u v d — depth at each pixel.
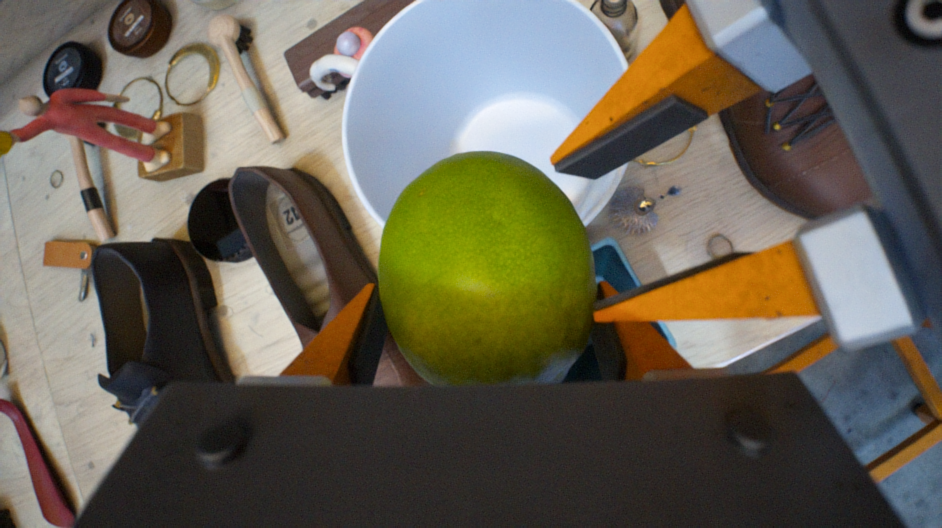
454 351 0.111
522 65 0.406
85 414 0.494
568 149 0.112
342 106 0.494
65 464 0.490
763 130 0.380
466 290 0.109
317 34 0.459
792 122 0.369
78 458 0.488
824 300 0.067
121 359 0.423
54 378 0.507
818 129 0.368
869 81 0.054
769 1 0.077
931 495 1.087
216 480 0.056
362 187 0.308
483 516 0.054
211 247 0.467
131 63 0.551
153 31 0.520
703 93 0.100
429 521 0.053
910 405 1.131
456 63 0.387
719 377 0.075
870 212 0.065
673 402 0.070
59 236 0.533
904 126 0.051
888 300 0.061
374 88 0.334
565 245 0.118
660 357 0.106
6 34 0.531
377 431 0.065
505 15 0.342
